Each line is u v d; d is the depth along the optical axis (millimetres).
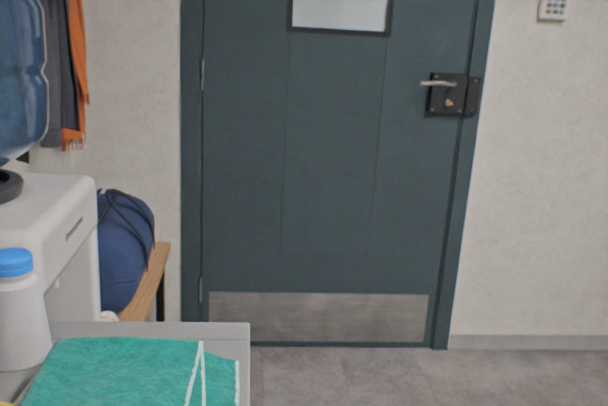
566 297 2443
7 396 537
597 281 2434
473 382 2237
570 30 2132
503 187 2281
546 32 2127
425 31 2089
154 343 558
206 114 2105
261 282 2307
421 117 2176
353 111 2148
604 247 2393
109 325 668
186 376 527
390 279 2351
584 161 2280
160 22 2005
